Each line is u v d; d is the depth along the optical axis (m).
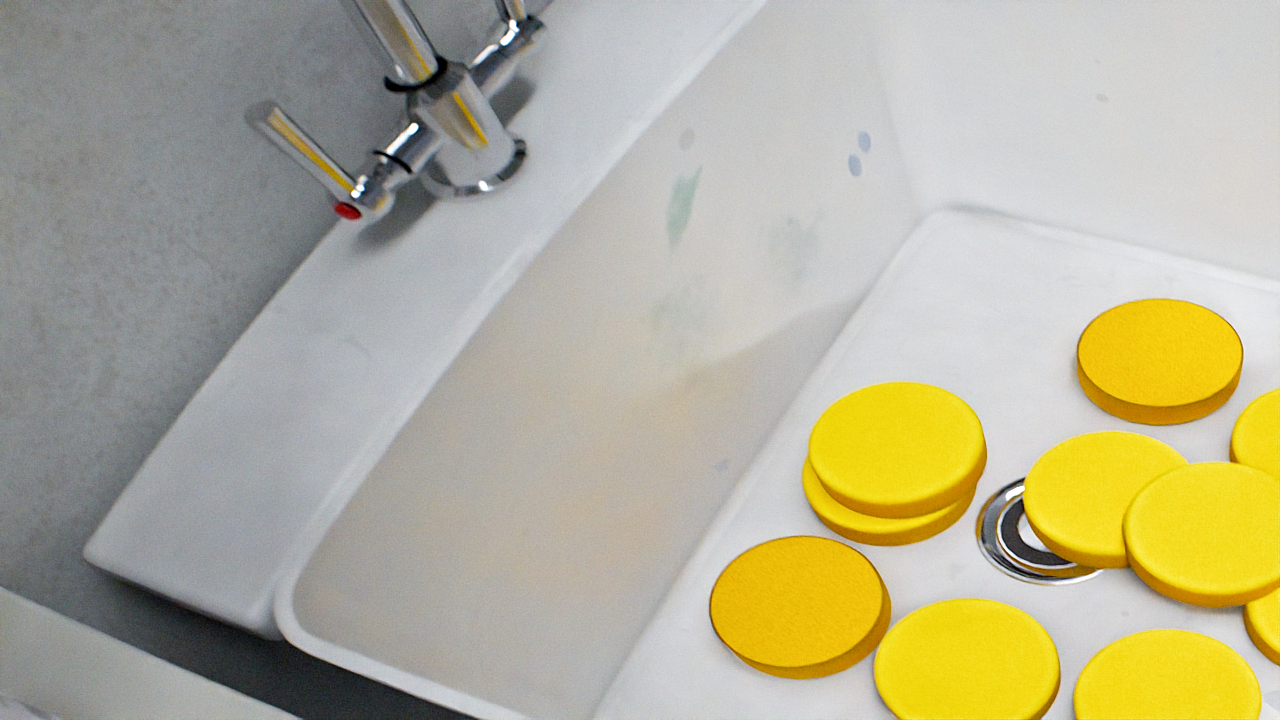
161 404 0.575
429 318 0.587
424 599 0.627
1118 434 0.880
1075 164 0.899
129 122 0.479
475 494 0.635
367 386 0.572
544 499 0.692
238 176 0.556
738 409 0.850
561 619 0.751
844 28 0.759
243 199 0.567
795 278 0.846
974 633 0.823
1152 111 0.826
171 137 0.505
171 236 0.535
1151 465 0.872
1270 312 0.954
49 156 0.447
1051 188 0.933
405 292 0.593
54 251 0.474
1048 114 0.856
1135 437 0.880
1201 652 0.822
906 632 0.823
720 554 0.874
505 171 0.613
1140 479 0.868
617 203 0.643
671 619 0.855
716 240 0.742
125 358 0.541
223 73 0.514
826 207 0.842
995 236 0.979
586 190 0.617
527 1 0.684
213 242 0.562
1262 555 0.817
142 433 0.571
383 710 0.865
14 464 0.500
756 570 0.837
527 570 0.702
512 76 0.651
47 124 0.438
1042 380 0.929
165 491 0.550
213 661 0.682
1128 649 0.822
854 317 0.944
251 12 0.509
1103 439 0.879
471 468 0.624
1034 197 0.949
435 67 0.543
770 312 0.835
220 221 0.559
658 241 0.691
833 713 0.832
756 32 0.680
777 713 0.832
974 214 0.984
